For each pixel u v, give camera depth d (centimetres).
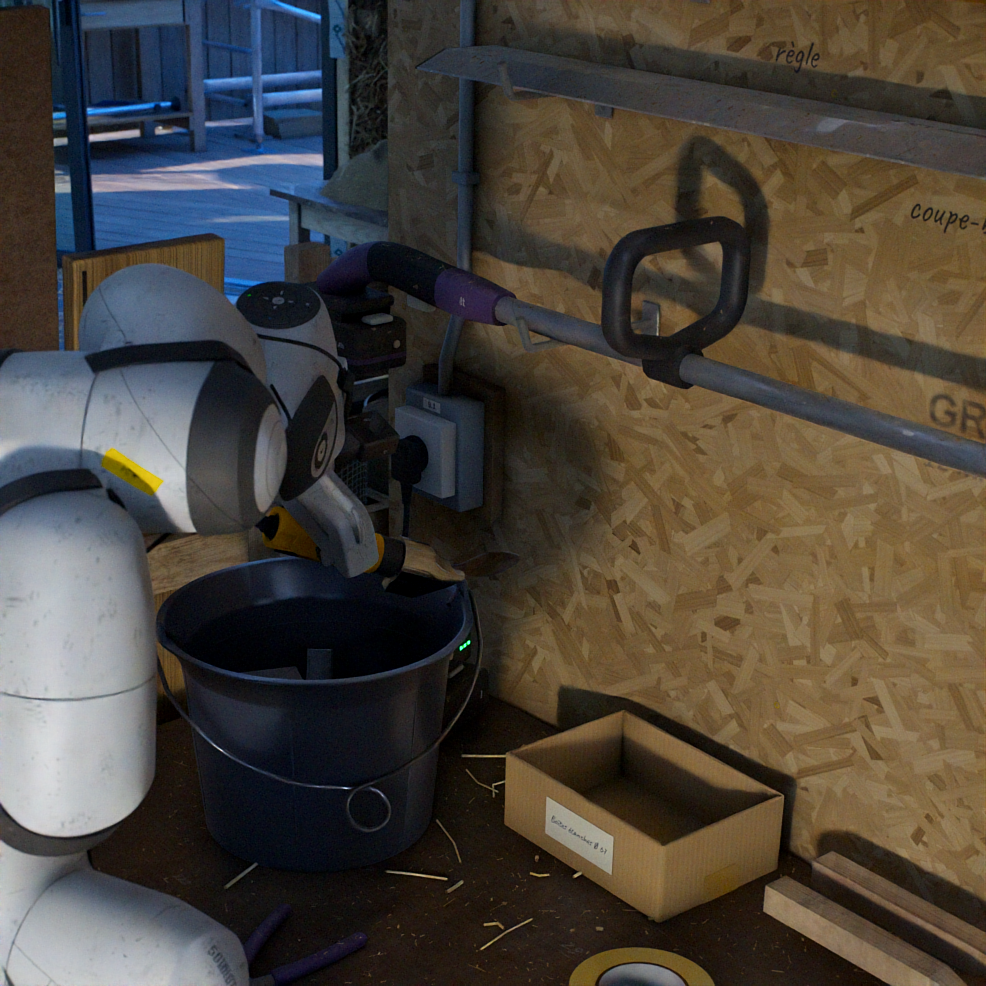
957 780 174.5
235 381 115.7
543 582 213.1
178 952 113.5
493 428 210.3
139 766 114.5
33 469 113.7
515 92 178.7
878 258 166.4
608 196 189.9
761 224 175.6
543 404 205.5
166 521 116.1
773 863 189.2
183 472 113.6
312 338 155.8
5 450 113.9
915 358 166.1
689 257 183.6
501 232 203.6
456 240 209.7
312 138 1012.7
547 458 207.2
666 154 182.5
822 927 170.6
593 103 172.4
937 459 149.1
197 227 810.8
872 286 167.7
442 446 208.9
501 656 222.5
